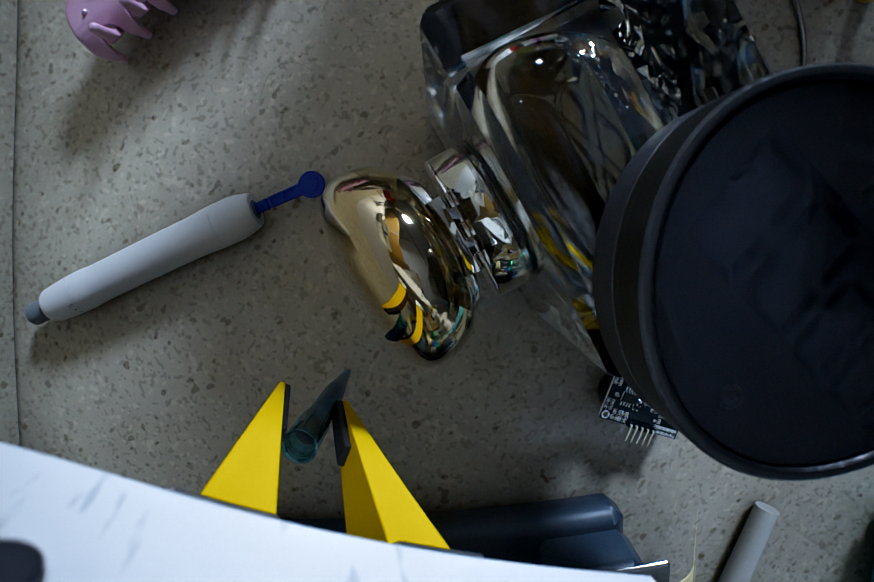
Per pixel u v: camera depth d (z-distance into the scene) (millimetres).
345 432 128
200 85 178
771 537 195
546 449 192
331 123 179
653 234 68
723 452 71
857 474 190
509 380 189
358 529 93
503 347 187
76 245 187
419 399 191
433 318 108
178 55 177
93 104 180
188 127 181
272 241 185
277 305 188
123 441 197
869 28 168
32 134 182
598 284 88
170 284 188
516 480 194
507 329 186
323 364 190
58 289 173
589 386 188
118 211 185
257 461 88
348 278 123
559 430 191
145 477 199
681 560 197
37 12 176
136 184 184
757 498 193
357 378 190
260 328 189
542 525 176
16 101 181
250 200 173
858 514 192
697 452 191
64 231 187
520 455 192
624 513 195
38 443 199
